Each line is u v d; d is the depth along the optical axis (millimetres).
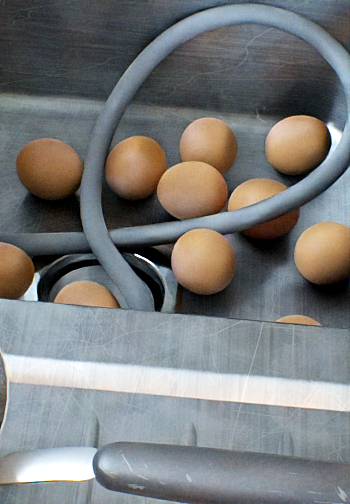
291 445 646
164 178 1036
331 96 1123
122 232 1015
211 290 975
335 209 1073
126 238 1014
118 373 668
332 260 978
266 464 507
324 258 978
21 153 1034
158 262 1019
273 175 1098
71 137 1117
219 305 990
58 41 1108
